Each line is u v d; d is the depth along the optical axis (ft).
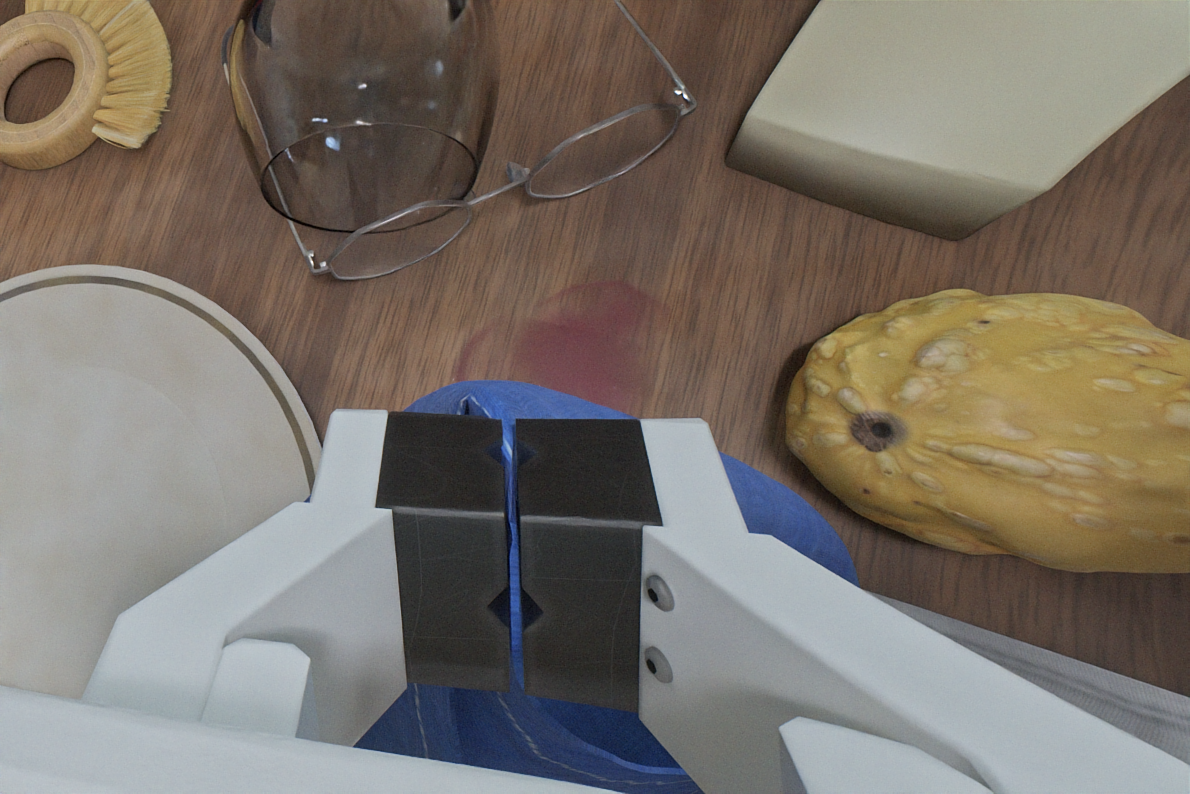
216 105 1.429
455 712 0.357
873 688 0.176
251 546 0.246
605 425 0.265
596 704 0.250
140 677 0.210
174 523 1.228
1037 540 0.810
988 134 0.931
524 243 1.186
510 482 0.260
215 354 1.249
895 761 0.164
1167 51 0.920
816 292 1.042
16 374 1.389
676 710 0.228
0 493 1.341
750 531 0.685
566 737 0.297
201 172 1.401
